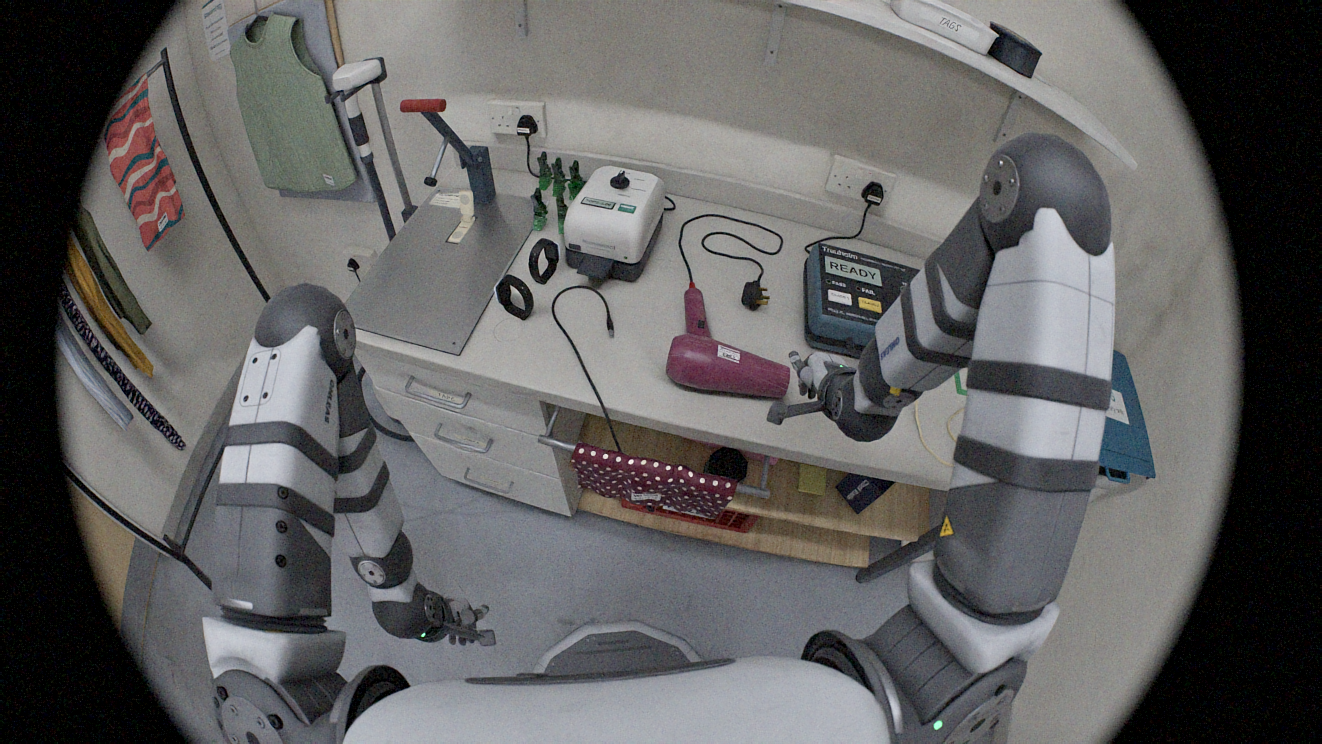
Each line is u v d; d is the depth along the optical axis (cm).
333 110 101.8
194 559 121.6
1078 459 17.1
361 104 104.9
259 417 24.6
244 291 164.0
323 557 25.2
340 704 17.2
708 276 95.3
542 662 107.5
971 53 49.2
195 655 96.7
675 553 150.5
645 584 144.1
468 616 54.5
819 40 74.0
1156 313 84.4
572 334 85.1
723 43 80.0
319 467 27.3
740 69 83.7
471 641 57.3
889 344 35.9
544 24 83.0
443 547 145.3
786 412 51.6
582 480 88.8
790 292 94.3
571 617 136.3
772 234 104.5
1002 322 20.6
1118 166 63.3
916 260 104.4
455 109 103.9
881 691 18.2
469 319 83.9
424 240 95.8
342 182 116.4
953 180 87.8
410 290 87.4
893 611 138.7
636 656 110.1
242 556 19.6
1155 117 46.5
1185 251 64.0
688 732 16.7
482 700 18.2
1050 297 17.1
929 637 22.0
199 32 75.0
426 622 41.6
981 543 19.4
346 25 83.9
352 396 35.2
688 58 84.3
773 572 147.7
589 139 105.3
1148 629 56.1
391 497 40.3
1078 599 97.6
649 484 82.0
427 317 83.7
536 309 88.0
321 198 131.5
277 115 97.1
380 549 37.3
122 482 93.1
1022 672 17.9
